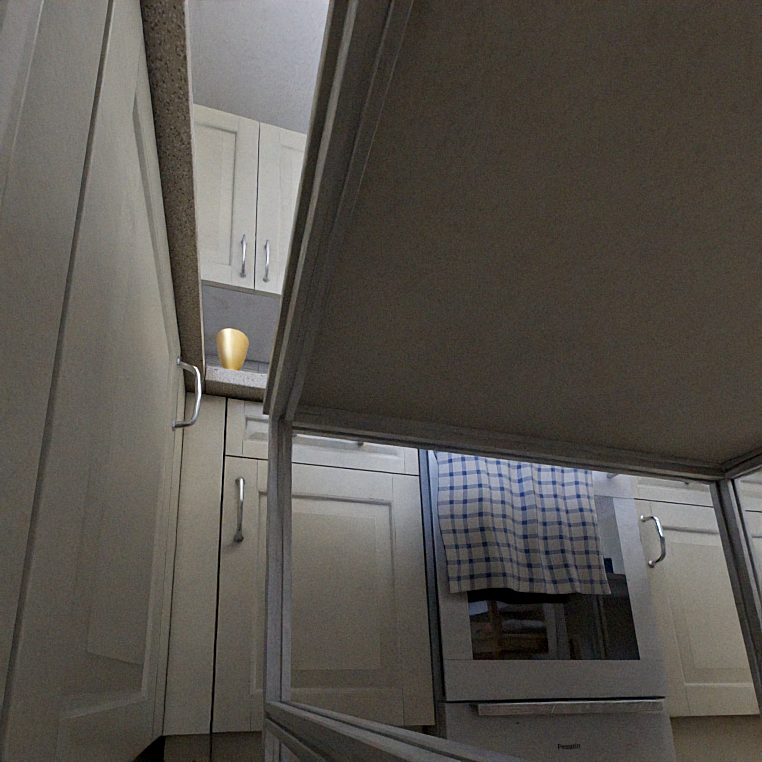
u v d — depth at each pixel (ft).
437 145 1.237
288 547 2.178
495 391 2.294
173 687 2.649
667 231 1.480
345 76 1.008
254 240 4.573
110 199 1.105
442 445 2.630
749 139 1.229
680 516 3.934
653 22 1.008
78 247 0.902
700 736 3.711
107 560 1.237
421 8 0.984
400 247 1.527
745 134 1.218
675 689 3.498
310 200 1.353
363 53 0.971
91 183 0.959
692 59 1.069
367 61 1.003
